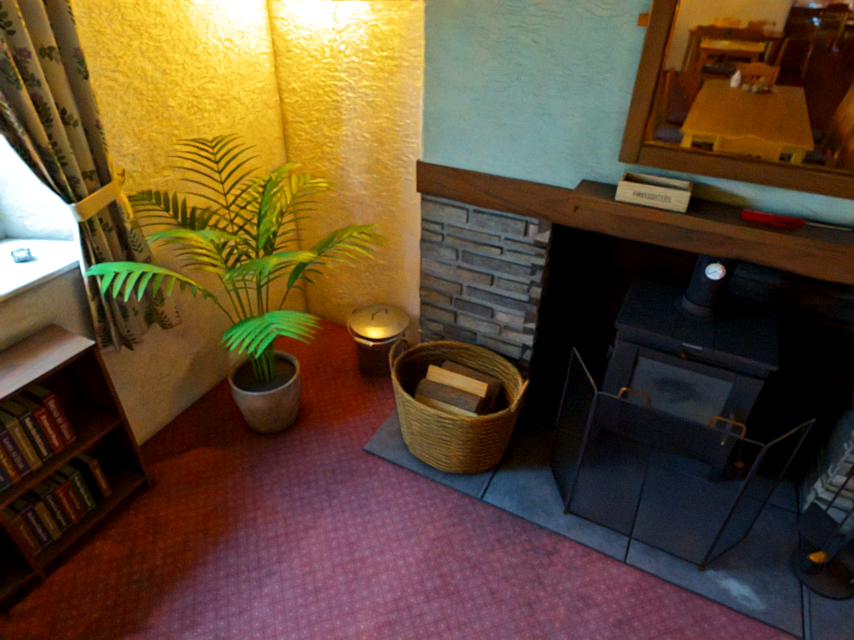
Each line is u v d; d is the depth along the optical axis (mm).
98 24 1743
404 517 2094
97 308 1947
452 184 2051
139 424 2335
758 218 1538
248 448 2365
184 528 2045
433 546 1996
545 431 2451
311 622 1771
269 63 2424
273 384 2344
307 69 2389
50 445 1793
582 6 1574
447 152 1998
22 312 1780
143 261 2007
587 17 1582
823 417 2242
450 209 2124
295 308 3107
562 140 1788
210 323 2546
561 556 1970
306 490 2190
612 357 2110
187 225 2231
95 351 1796
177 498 2152
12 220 1950
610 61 1610
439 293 2374
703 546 1996
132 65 1877
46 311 1851
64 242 1965
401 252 2658
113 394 1905
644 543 1988
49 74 1574
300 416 2526
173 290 2299
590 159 1775
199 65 2113
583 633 1753
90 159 1734
